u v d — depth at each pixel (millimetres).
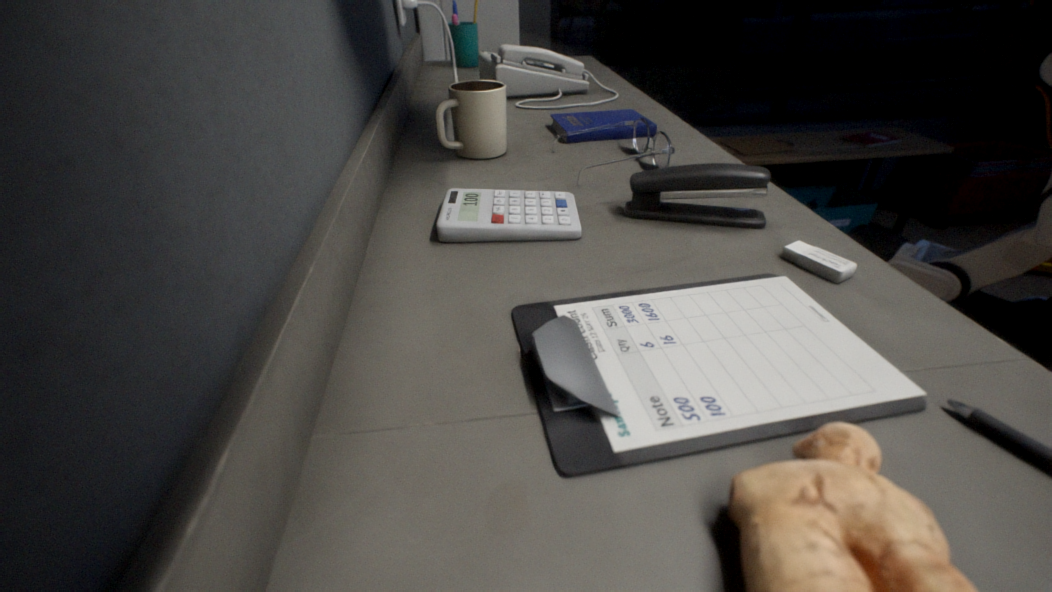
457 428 303
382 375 342
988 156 2625
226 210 261
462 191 563
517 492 267
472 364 351
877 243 1693
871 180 2600
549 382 330
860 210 2376
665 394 321
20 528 140
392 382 336
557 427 300
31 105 154
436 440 296
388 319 395
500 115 685
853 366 342
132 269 188
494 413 313
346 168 479
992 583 230
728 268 459
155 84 213
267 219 311
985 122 2595
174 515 180
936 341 371
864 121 2520
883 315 398
